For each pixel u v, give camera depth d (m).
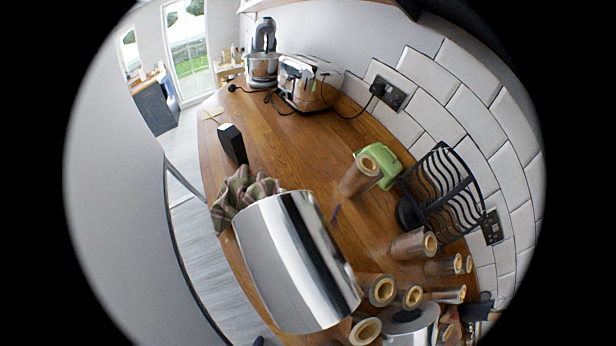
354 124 0.577
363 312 0.165
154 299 0.118
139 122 0.319
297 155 0.449
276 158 0.430
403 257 0.273
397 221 0.371
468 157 0.221
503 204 0.114
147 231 0.247
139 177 0.291
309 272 0.145
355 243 0.328
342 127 0.571
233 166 0.392
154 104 1.090
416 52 0.221
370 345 0.159
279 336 0.176
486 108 0.121
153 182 0.385
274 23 0.421
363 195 0.408
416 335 0.082
